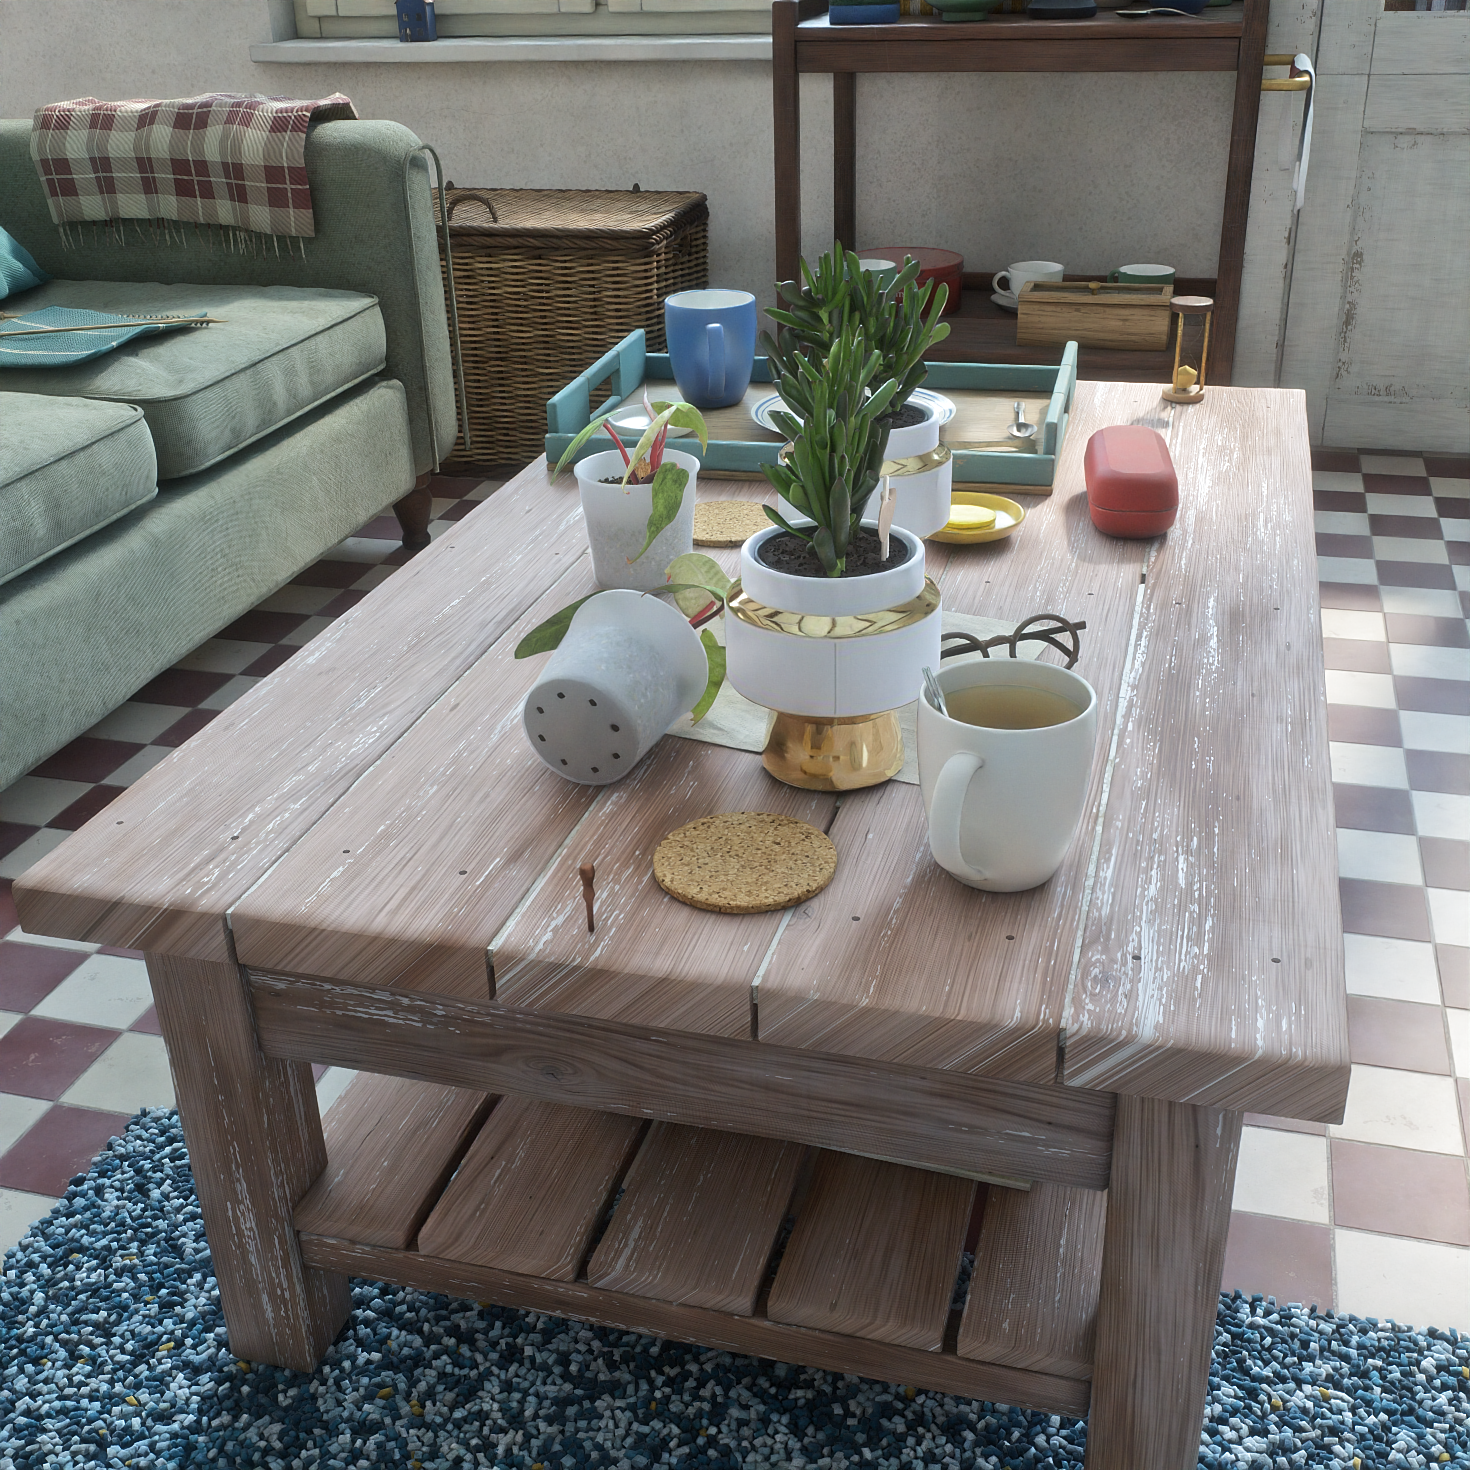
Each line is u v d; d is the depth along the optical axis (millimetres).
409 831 972
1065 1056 795
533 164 3009
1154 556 1327
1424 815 1753
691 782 1016
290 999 989
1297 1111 773
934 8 2460
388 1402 1100
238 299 2199
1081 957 839
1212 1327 898
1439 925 1571
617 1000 852
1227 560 1315
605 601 1037
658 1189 1082
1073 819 874
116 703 1780
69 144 2311
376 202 2258
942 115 2786
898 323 1199
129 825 988
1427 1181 1267
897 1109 902
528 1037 951
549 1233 1050
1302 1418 1067
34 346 1939
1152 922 865
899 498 1183
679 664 1021
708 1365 1117
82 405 1787
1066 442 1601
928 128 2801
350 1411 1093
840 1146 924
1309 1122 1330
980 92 2754
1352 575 2350
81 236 2372
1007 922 869
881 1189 1076
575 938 868
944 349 2494
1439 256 2678
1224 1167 850
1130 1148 860
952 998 812
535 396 2809
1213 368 2397
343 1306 1156
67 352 1915
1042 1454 1048
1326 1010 794
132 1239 1247
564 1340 1141
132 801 1015
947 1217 1052
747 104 2863
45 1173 1320
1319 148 2656
